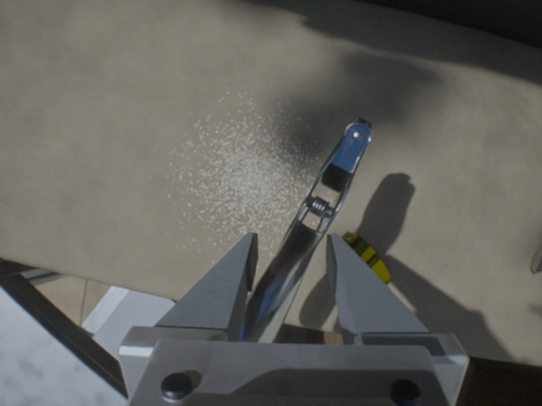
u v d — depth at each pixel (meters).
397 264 0.265
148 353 0.095
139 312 0.890
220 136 0.269
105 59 0.271
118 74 0.270
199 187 0.268
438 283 0.265
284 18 0.271
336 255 0.156
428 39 0.270
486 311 0.264
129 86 0.270
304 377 0.072
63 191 0.268
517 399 0.414
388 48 0.270
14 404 0.367
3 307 0.370
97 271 0.266
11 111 0.270
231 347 0.081
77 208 0.267
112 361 0.410
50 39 0.271
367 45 0.270
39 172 0.268
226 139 0.268
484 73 0.269
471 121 0.268
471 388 0.433
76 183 0.268
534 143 0.268
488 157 0.267
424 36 0.270
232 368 0.075
